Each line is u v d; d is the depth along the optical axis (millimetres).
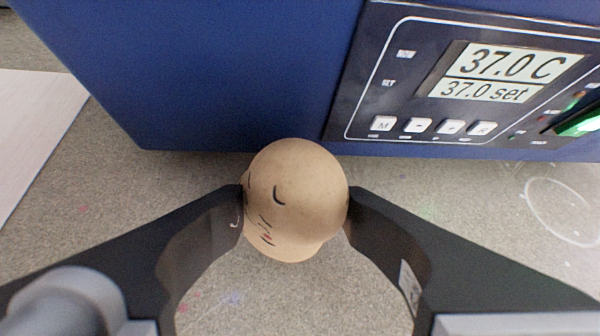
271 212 95
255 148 173
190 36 96
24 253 146
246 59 107
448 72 114
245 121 145
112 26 91
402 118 145
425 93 126
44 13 86
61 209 164
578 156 210
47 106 208
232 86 120
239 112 138
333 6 88
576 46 105
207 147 169
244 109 136
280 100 131
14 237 150
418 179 219
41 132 193
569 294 51
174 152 201
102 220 163
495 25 95
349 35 99
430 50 104
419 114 143
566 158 212
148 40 97
